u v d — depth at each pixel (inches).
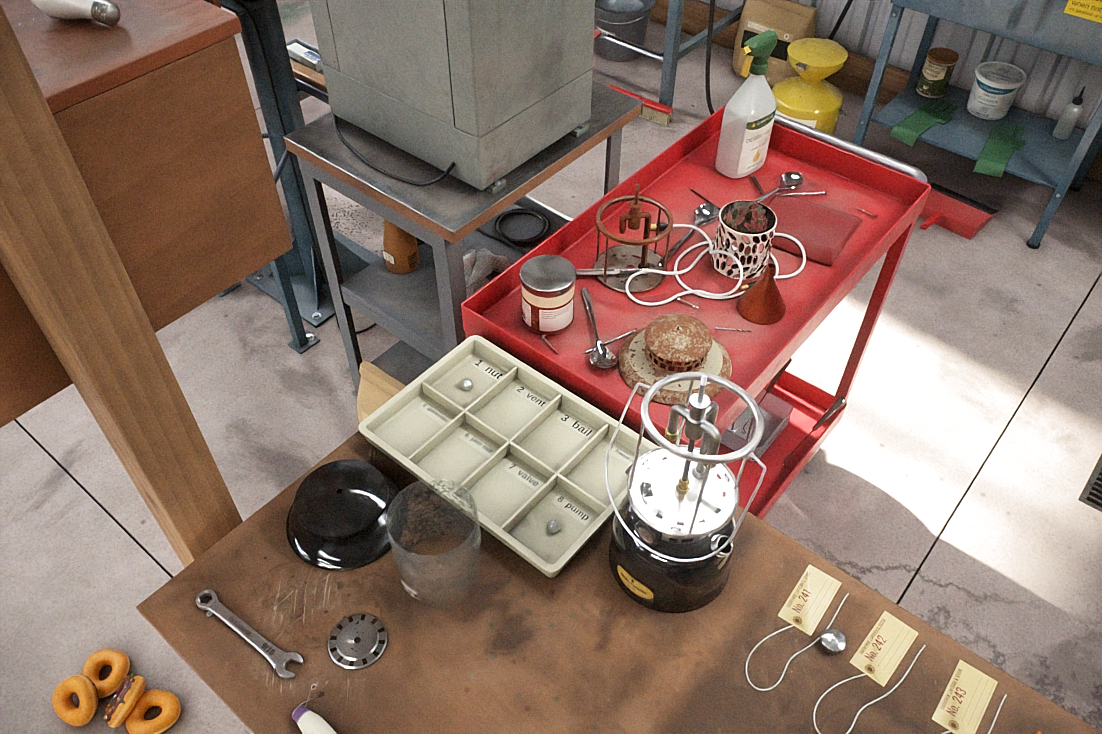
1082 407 92.69
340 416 92.22
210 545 50.81
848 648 41.35
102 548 81.37
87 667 71.85
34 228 33.61
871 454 88.53
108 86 36.78
